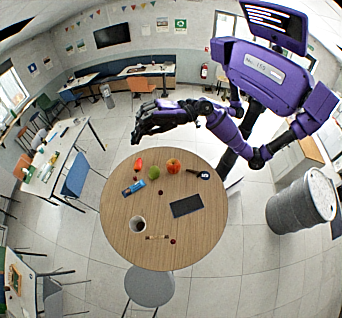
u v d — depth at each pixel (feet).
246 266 4.190
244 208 5.337
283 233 4.306
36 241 4.635
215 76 9.007
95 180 6.226
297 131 1.408
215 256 4.528
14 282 1.677
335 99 0.571
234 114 2.980
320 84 0.685
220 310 3.421
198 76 9.580
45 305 1.550
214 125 1.892
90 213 5.456
